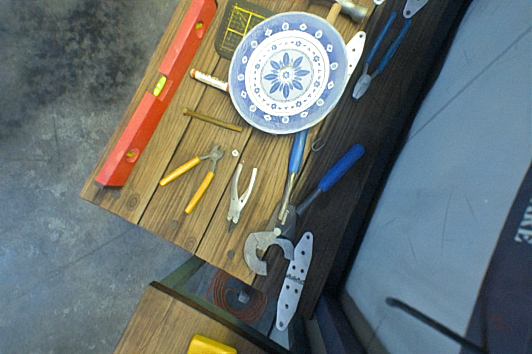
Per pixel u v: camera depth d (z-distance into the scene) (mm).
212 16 559
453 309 265
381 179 575
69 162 1404
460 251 284
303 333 619
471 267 265
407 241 380
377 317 376
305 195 522
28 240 1371
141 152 536
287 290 503
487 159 307
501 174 281
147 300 492
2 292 1350
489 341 193
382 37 536
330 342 389
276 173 528
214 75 553
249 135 539
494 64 384
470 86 412
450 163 366
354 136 532
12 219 1383
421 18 551
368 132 532
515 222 210
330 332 402
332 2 542
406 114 568
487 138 323
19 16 1485
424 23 550
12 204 1390
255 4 565
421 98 570
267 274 509
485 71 395
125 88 1437
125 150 488
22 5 1490
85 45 1464
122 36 1466
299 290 502
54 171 1402
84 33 1471
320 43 508
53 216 1379
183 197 529
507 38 388
